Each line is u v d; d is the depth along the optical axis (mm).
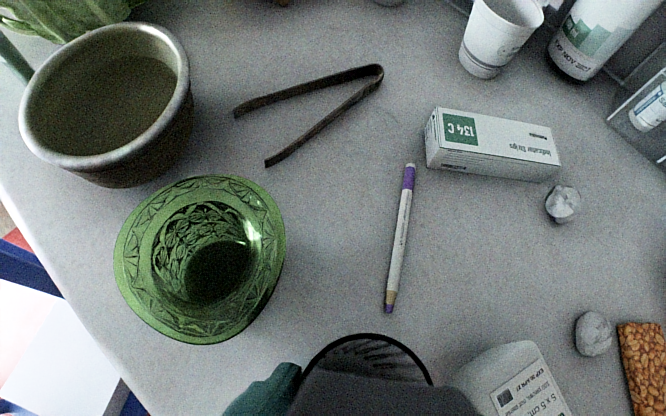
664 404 240
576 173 344
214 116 315
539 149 305
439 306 269
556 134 363
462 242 294
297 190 295
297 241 276
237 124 314
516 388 194
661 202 347
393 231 290
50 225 253
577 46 362
